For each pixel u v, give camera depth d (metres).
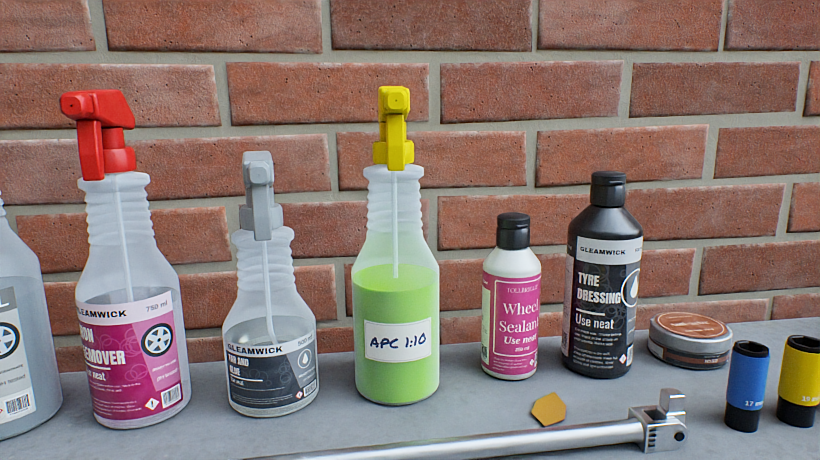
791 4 0.651
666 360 0.575
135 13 0.557
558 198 0.667
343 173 0.623
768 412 0.489
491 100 0.628
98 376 0.463
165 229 0.610
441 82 0.617
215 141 0.597
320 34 0.587
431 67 0.613
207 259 0.625
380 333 0.488
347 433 0.467
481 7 0.602
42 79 0.560
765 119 0.682
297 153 0.612
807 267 0.738
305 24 0.582
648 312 0.719
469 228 0.659
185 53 0.575
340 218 0.635
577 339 0.549
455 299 0.678
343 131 0.615
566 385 0.538
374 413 0.496
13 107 0.562
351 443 0.454
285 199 0.624
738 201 0.700
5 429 0.459
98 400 0.470
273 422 0.484
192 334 0.645
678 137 0.668
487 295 0.539
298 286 0.646
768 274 0.731
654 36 0.636
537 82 0.631
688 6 0.633
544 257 0.680
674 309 0.723
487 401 0.512
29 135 0.573
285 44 0.584
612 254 0.515
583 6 0.617
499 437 0.425
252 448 0.449
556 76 0.632
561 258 0.683
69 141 0.577
